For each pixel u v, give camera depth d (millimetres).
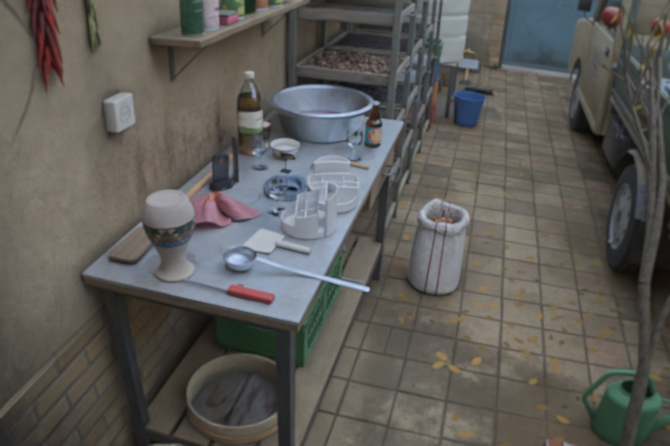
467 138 4843
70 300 1441
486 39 7060
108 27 1391
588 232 3491
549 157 4565
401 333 2598
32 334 1313
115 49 1439
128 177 1613
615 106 3468
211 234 1654
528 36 6956
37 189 1254
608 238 3205
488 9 6874
